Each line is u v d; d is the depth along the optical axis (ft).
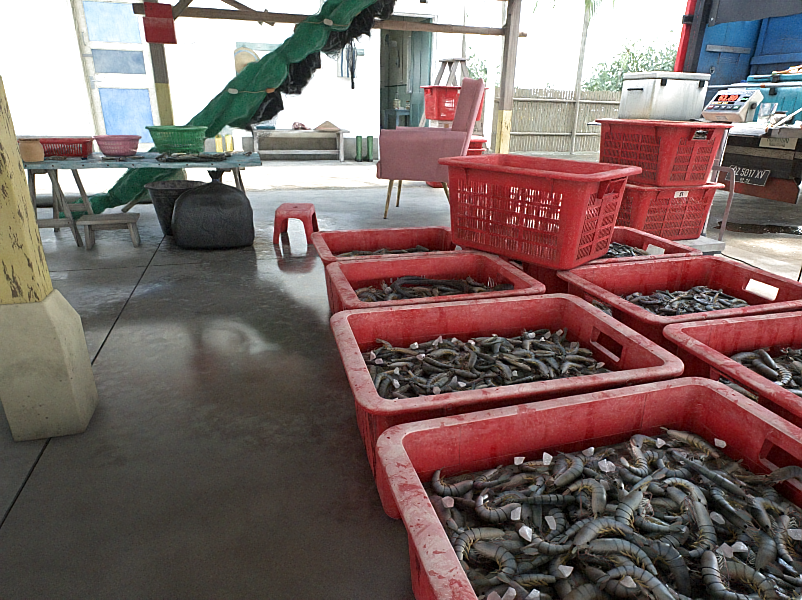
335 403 4.926
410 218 12.950
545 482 2.789
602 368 4.105
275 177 19.230
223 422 4.593
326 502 3.707
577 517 2.566
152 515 3.552
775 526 2.562
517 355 4.189
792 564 2.350
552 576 2.272
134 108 22.717
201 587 3.038
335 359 5.767
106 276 8.226
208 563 3.196
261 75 11.261
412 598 3.005
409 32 31.508
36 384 4.136
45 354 4.075
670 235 9.504
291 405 4.875
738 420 3.127
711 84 16.447
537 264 5.701
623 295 5.999
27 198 3.945
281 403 4.903
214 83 22.942
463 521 2.607
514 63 14.341
